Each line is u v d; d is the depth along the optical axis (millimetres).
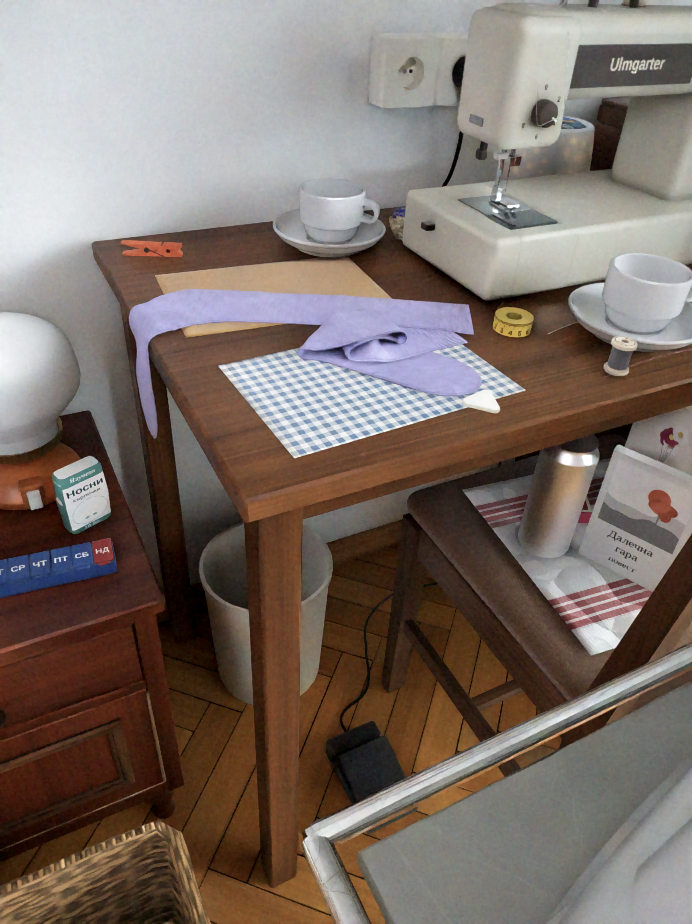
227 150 929
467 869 229
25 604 736
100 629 733
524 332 745
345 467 556
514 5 720
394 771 1099
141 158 887
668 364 718
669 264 753
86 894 834
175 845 806
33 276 908
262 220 1006
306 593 1279
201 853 1028
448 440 592
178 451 1167
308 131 964
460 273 821
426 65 945
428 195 863
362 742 1139
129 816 1064
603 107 1109
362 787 1076
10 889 761
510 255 770
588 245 815
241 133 925
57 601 742
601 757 262
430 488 1019
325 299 790
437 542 956
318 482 542
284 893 992
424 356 698
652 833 191
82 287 944
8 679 731
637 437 961
